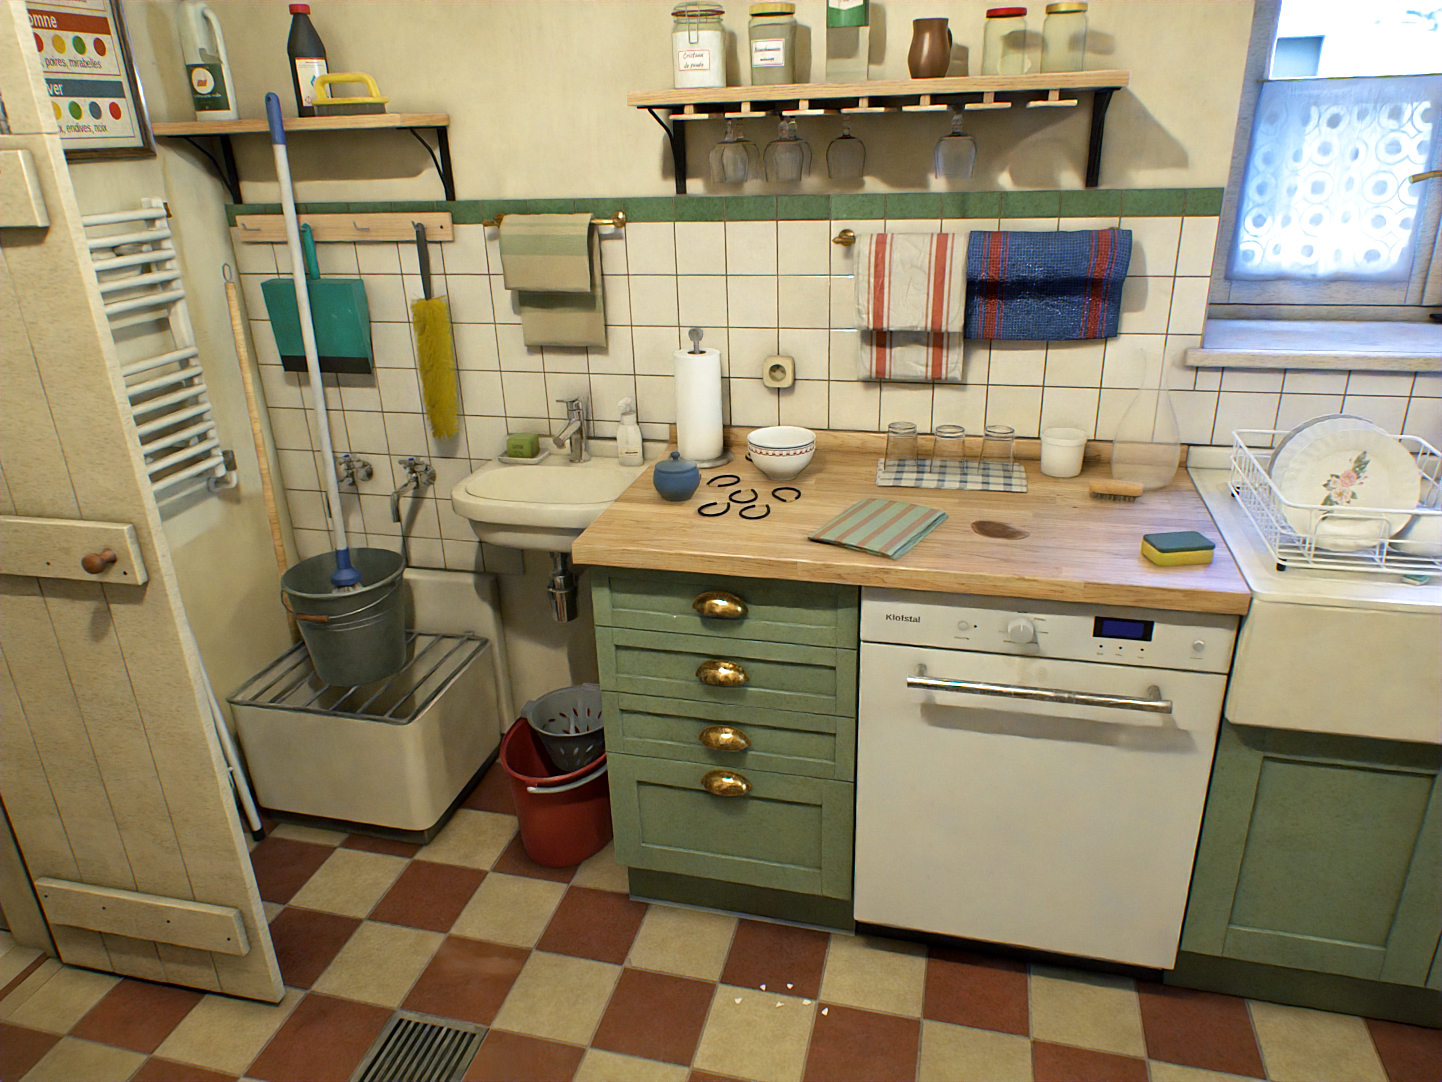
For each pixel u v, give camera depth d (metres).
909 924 1.958
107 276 2.087
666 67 2.032
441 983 2.019
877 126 1.977
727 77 2.011
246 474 2.525
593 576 1.849
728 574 1.733
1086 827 1.778
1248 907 1.780
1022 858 1.835
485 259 2.277
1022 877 1.851
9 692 1.802
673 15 1.886
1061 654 1.661
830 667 1.807
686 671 1.887
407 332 2.397
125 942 2.003
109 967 2.047
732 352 2.215
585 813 2.289
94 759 1.818
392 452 2.535
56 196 1.392
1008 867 1.850
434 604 2.626
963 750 1.781
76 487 1.584
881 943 2.079
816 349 2.167
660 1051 1.854
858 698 1.841
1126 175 1.901
